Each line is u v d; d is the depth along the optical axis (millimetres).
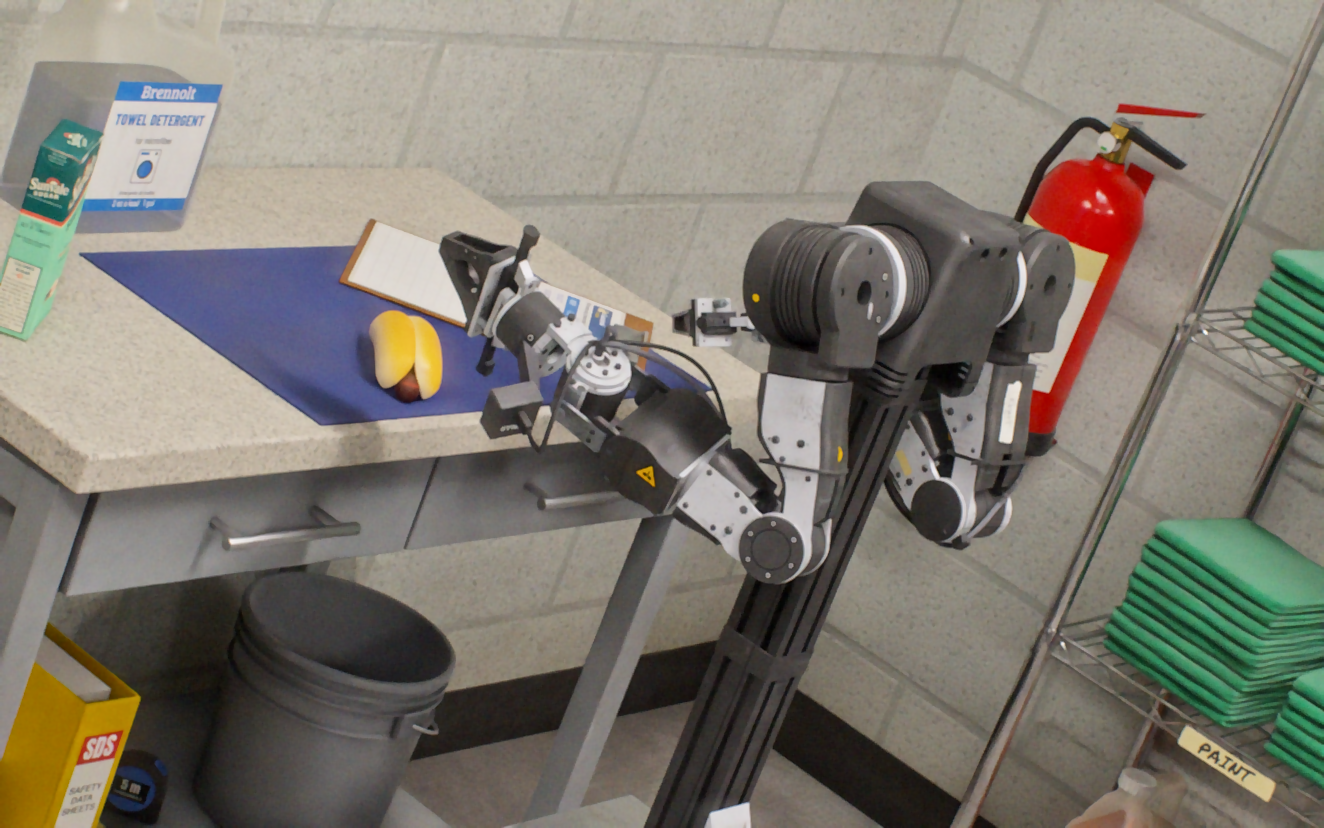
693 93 4124
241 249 3309
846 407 2808
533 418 2820
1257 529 4083
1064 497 4507
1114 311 4444
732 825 3076
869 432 2922
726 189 4285
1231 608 3904
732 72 4165
